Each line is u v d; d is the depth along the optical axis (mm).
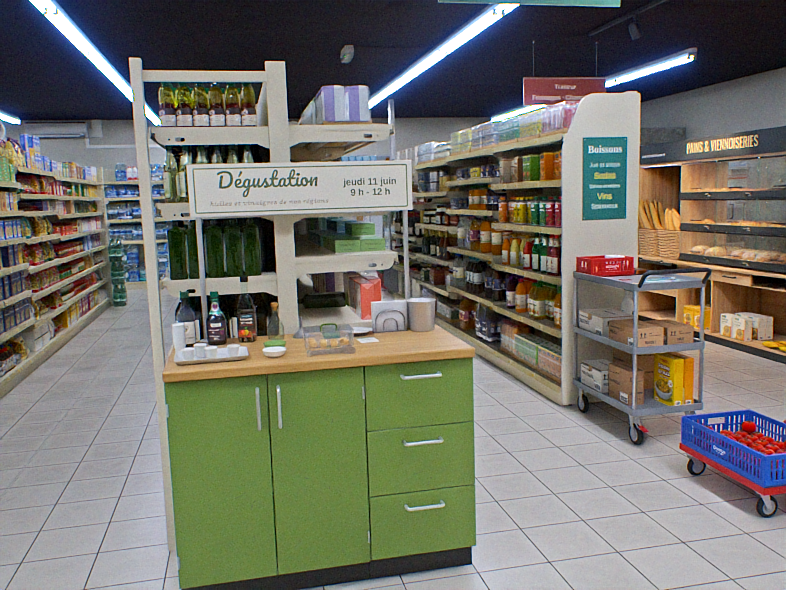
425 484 2727
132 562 2986
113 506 3545
